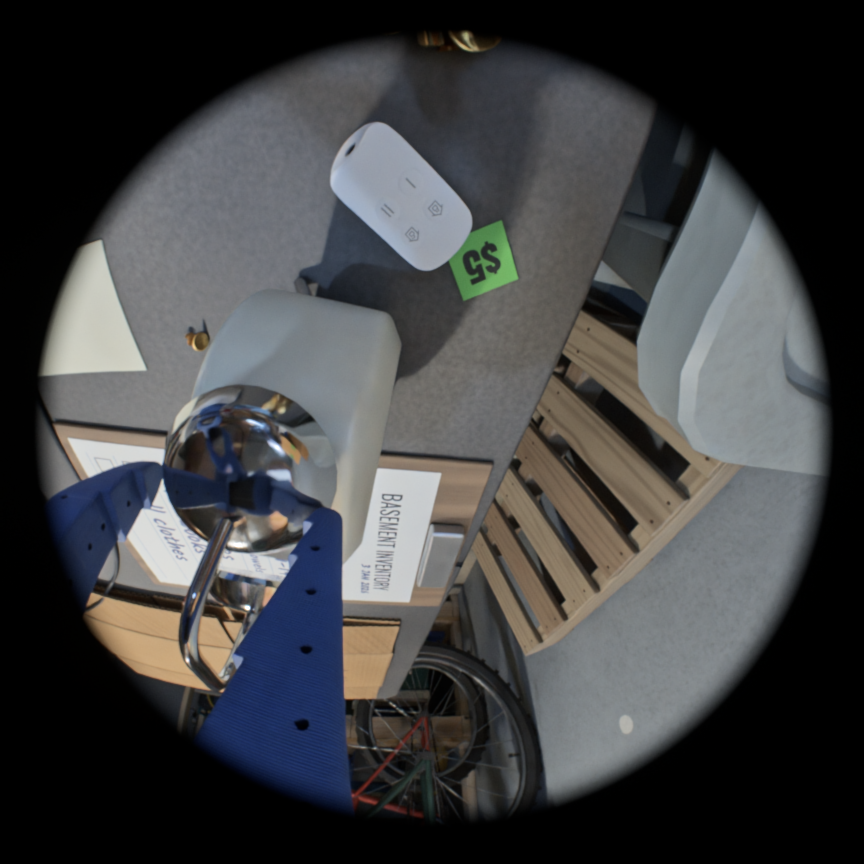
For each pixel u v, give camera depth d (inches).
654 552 22.65
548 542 28.68
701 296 4.45
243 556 11.80
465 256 6.12
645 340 5.77
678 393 5.26
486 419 8.59
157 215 5.29
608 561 22.95
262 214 5.51
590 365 23.23
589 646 29.65
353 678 21.35
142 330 6.62
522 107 4.70
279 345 3.58
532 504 30.29
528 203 5.63
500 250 6.08
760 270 3.81
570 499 26.00
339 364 3.63
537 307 6.83
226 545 2.67
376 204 5.16
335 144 4.94
